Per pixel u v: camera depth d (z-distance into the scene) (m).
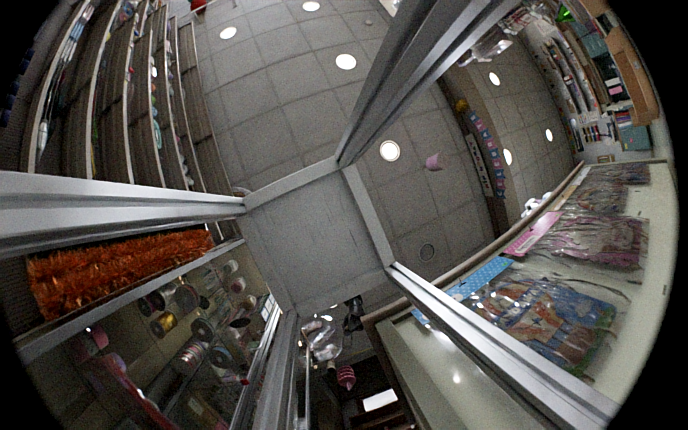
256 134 2.091
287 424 0.192
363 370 3.108
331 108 2.150
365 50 2.157
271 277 0.524
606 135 1.372
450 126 2.279
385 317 0.567
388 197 2.233
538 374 0.096
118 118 0.712
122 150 0.728
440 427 0.183
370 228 0.541
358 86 2.168
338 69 2.139
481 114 1.985
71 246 0.271
